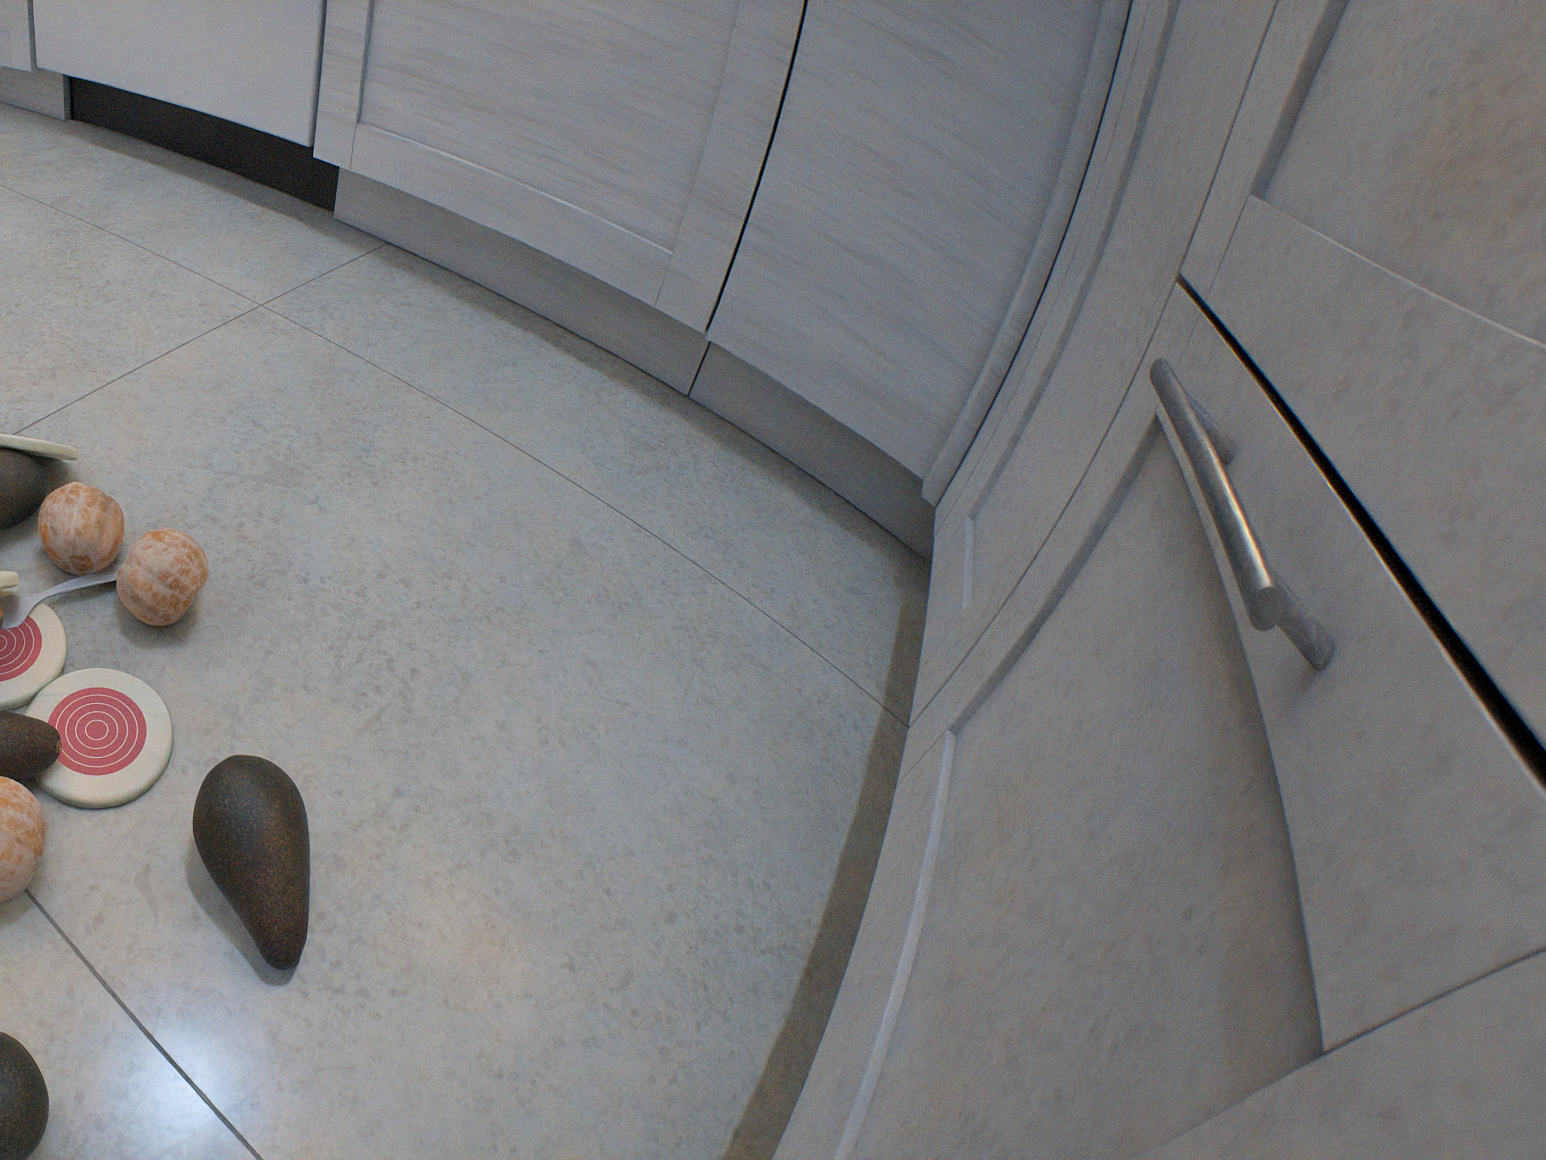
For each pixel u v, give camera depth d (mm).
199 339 872
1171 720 111
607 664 558
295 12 889
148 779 512
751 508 667
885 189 467
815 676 531
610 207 717
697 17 543
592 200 729
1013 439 364
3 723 495
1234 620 84
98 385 819
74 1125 386
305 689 562
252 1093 391
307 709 551
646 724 520
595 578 616
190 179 1198
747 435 745
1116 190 216
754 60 516
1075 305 281
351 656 579
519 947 428
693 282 673
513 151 774
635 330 809
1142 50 159
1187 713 102
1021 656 259
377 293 938
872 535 635
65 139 1353
